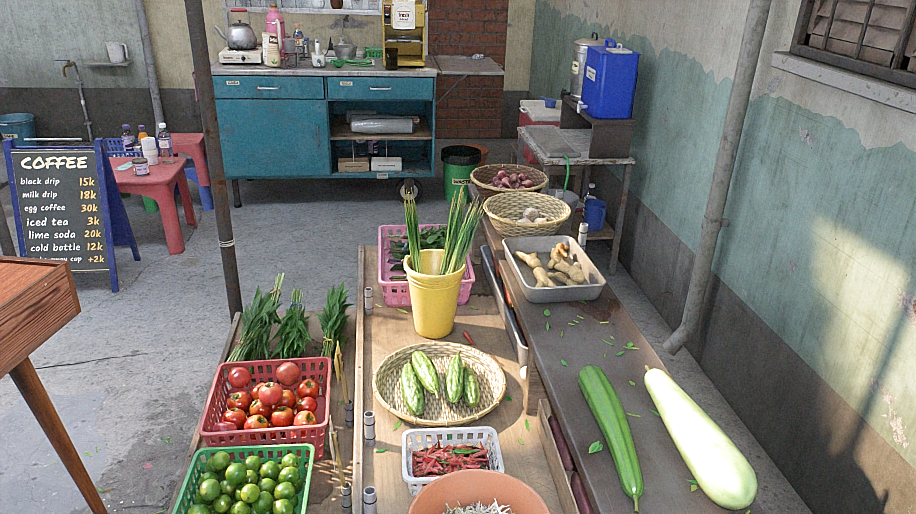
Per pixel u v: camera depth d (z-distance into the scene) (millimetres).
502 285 1889
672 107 2927
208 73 1968
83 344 2739
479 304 1869
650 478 992
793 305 2116
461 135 5676
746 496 905
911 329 1652
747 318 2382
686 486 980
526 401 1432
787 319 2149
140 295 3115
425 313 1658
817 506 2028
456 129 5649
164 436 2264
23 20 4854
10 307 1366
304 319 2127
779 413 2207
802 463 2094
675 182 2918
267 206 4163
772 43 2190
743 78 2226
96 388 2484
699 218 2712
